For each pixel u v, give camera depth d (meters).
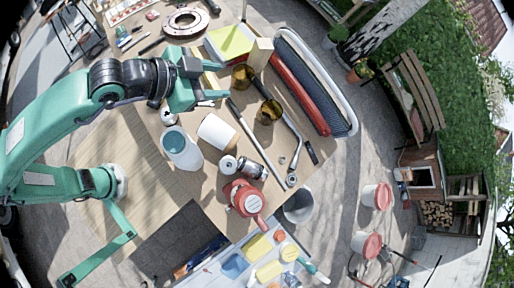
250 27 1.316
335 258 1.499
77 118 0.111
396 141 2.107
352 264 1.571
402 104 1.582
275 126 0.609
